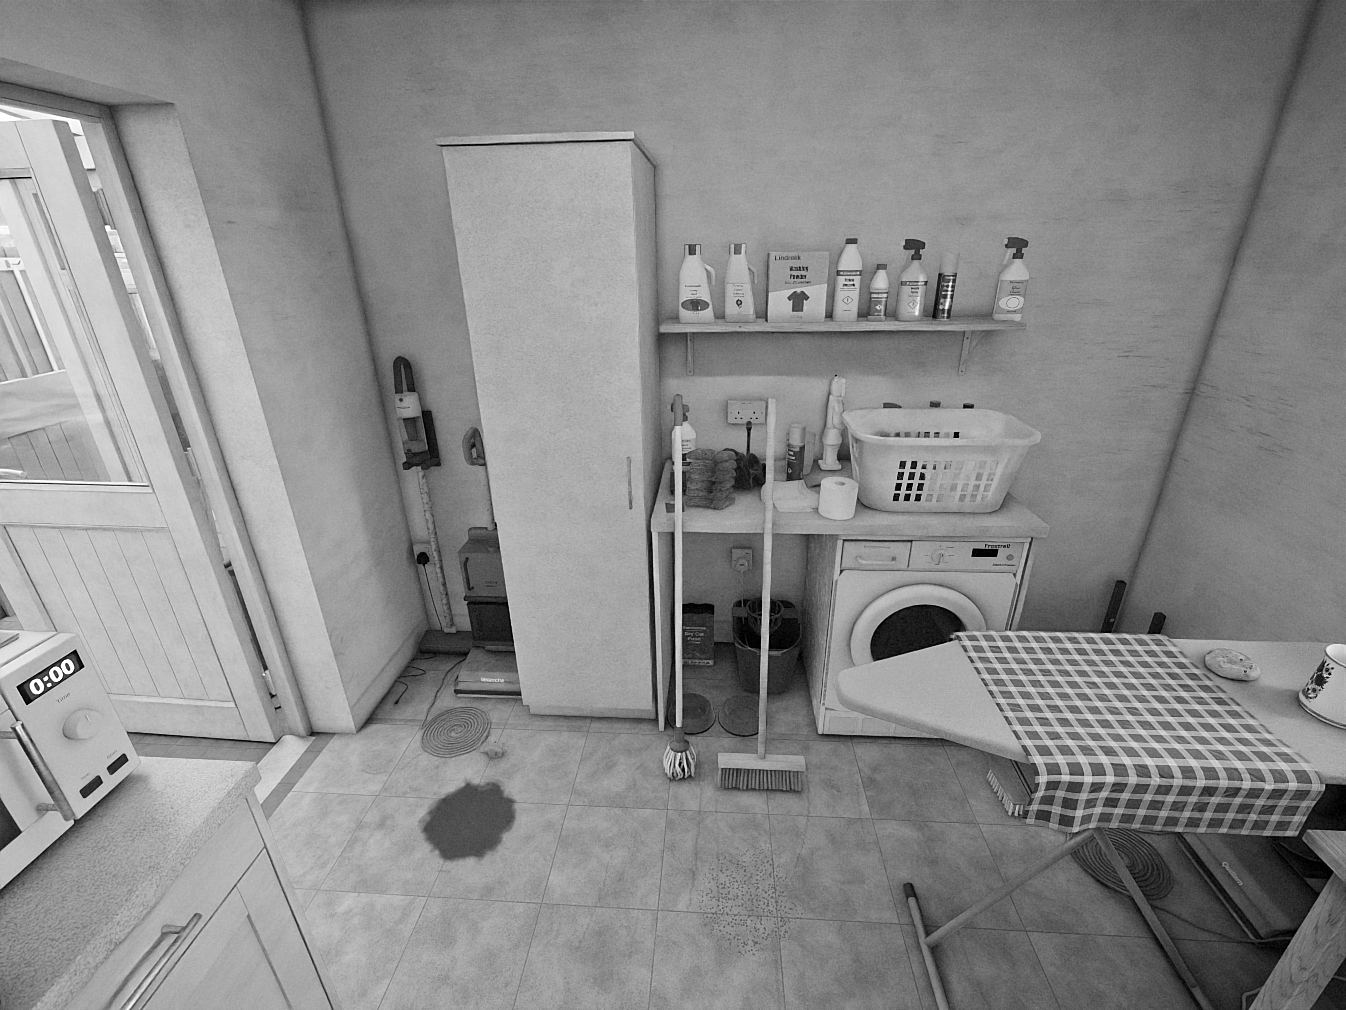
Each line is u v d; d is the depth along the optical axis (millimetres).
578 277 1677
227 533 1966
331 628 2156
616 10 1902
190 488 1880
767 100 1969
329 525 2138
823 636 2169
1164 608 2364
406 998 1488
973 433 2119
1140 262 2081
